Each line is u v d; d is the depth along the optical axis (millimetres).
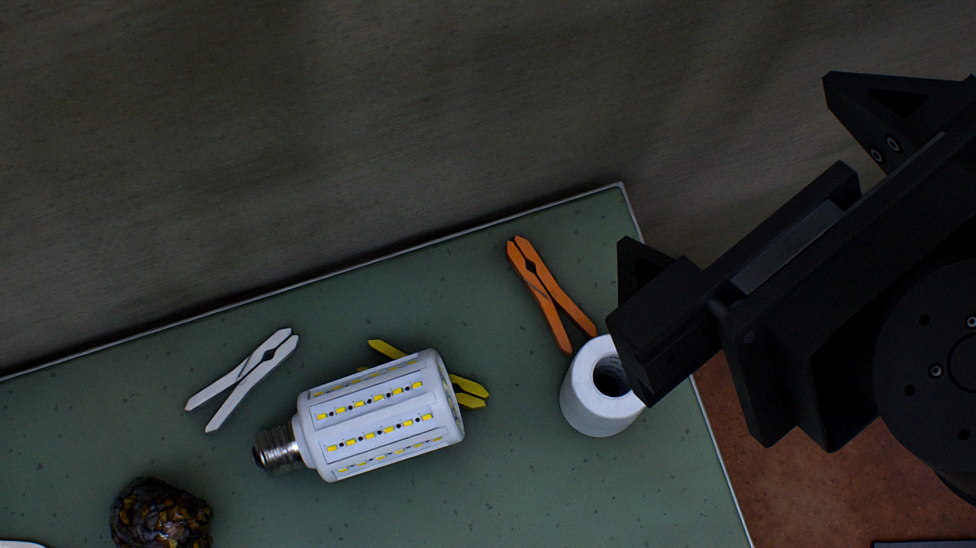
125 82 705
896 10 967
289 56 737
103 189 819
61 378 1043
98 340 1084
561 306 1054
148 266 966
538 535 1037
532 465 1045
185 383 1046
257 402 1045
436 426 996
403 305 1061
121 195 836
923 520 1775
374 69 786
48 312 987
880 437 1790
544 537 1037
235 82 745
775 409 606
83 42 654
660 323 572
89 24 640
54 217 834
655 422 1053
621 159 1082
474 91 862
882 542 1757
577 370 981
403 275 1064
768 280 570
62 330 1034
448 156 954
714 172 1198
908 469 1785
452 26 766
